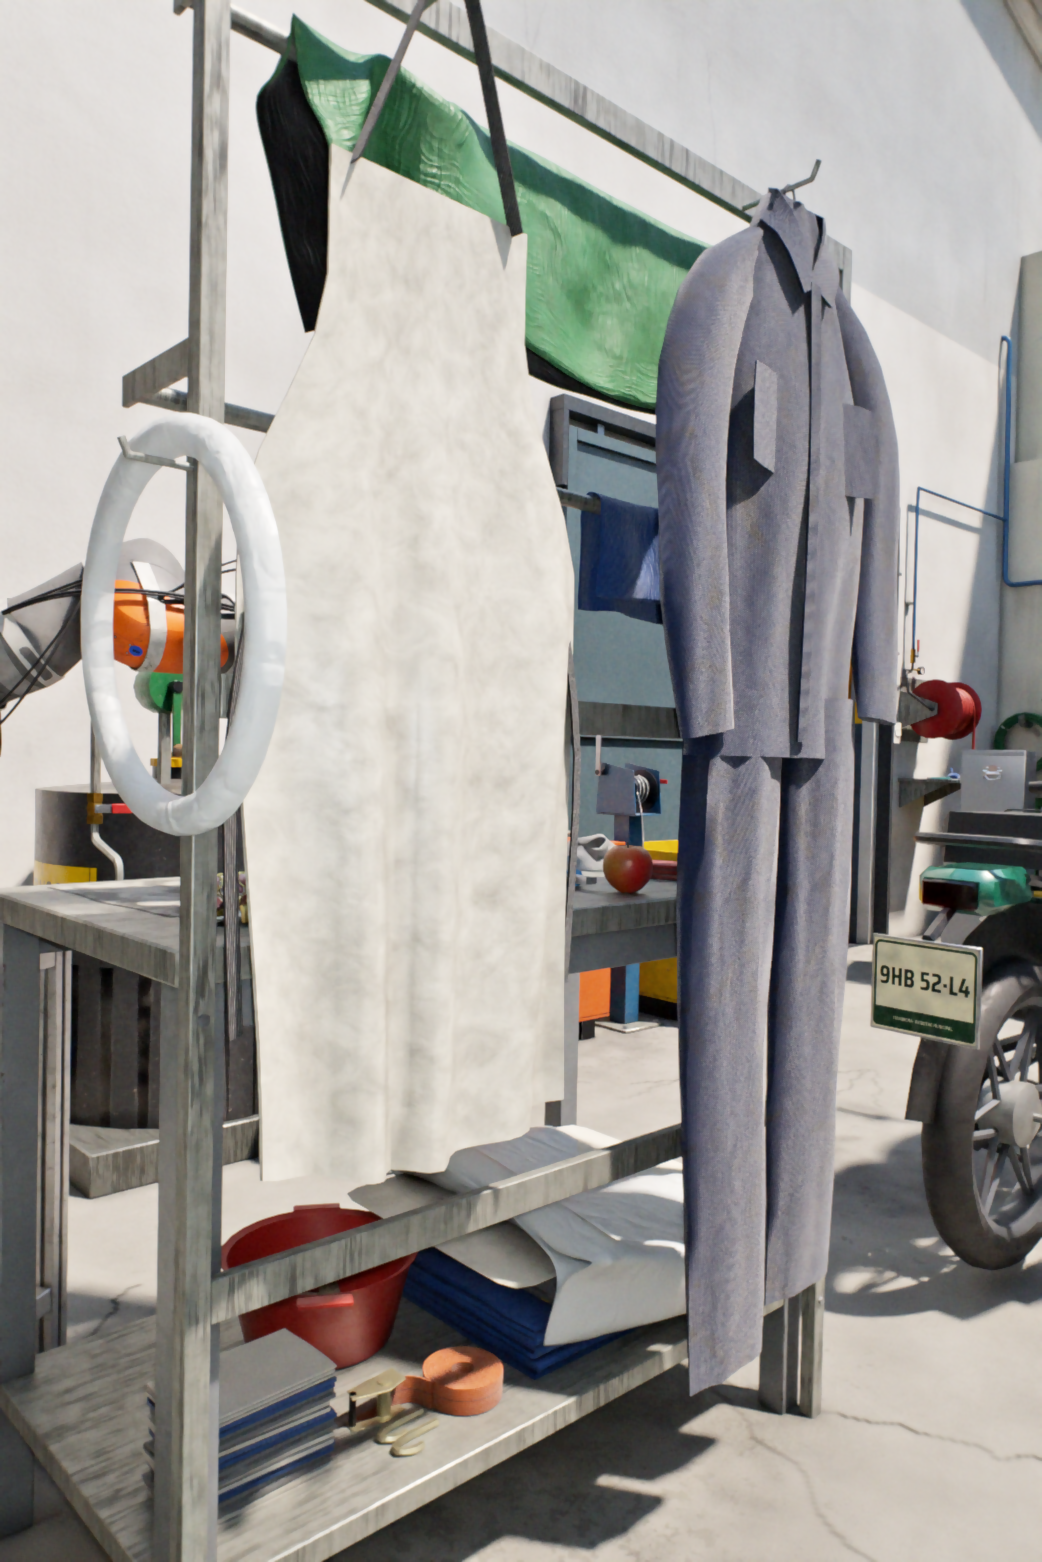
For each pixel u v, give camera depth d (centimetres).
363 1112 100.5
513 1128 113.1
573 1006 205.9
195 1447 98.8
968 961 185.1
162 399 111.1
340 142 106.0
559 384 137.4
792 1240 149.0
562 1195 129.7
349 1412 130.5
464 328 110.5
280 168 114.3
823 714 145.4
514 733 113.7
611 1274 142.8
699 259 129.5
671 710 140.5
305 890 98.8
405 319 105.5
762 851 139.8
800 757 141.7
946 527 668.4
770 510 135.4
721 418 128.3
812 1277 153.6
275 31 106.6
